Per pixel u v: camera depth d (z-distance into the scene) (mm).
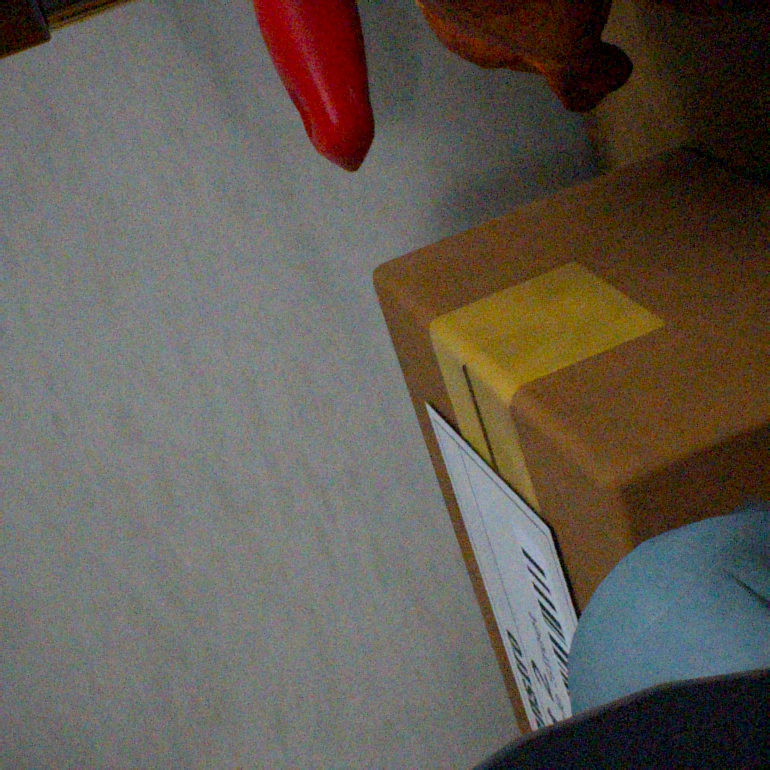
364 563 503
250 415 491
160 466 488
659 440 312
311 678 504
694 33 406
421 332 394
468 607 511
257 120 482
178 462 489
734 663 86
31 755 490
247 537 495
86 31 470
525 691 436
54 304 477
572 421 328
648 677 89
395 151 491
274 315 489
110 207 477
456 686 513
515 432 349
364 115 425
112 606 490
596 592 95
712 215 391
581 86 366
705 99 414
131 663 493
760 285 354
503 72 494
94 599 489
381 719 510
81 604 488
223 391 489
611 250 390
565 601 361
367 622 505
